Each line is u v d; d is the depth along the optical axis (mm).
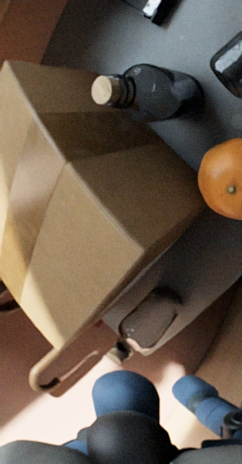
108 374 52
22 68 160
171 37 228
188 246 228
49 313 150
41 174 134
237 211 161
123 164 161
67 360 359
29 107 138
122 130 195
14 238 155
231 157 165
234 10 210
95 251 122
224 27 213
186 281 230
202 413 75
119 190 138
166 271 237
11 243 158
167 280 237
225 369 412
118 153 167
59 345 155
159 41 232
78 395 285
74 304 135
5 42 231
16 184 146
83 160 137
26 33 252
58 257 135
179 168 206
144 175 167
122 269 117
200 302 226
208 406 79
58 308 144
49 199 133
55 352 317
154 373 457
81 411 248
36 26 259
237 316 670
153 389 52
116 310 265
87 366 376
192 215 167
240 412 72
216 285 220
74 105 175
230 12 211
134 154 180
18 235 152
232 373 374
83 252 126
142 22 237
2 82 151
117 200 131
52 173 130
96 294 126
